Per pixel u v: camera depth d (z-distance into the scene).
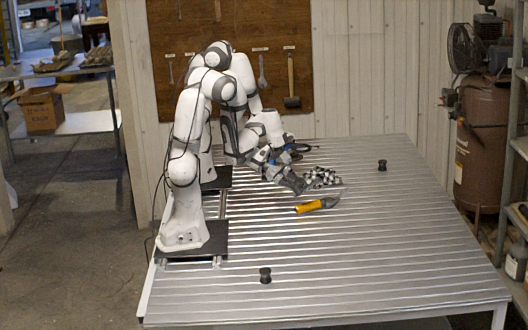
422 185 2.963
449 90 3.471
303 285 2.239
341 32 3.812
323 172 3.065
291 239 2.559
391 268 2.303
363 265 2.337
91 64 5.274
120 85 3.874
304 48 3.806
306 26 3.754
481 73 3.323
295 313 2.082
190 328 2.090
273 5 3.698
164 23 3.718
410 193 2.892
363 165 3.234
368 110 4.012
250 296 2.193
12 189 4.831
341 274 2.290
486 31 3.420
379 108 3.998
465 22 3.802
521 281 3.147
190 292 2.235
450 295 2.109
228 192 3.022
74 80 8.453
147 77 3.885
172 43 3.768
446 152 4.124
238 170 3.269
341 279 2.259
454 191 3.717
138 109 3.965
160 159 4.103
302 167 3.256
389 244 2.469
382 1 3.724
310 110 3.963
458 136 3.568
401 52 3.871
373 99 3.986
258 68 3.847
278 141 2.914
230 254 2.483
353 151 3.424
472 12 3.774
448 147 4.111
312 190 2.996
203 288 2.256
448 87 3.948
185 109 2.284
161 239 2.484
